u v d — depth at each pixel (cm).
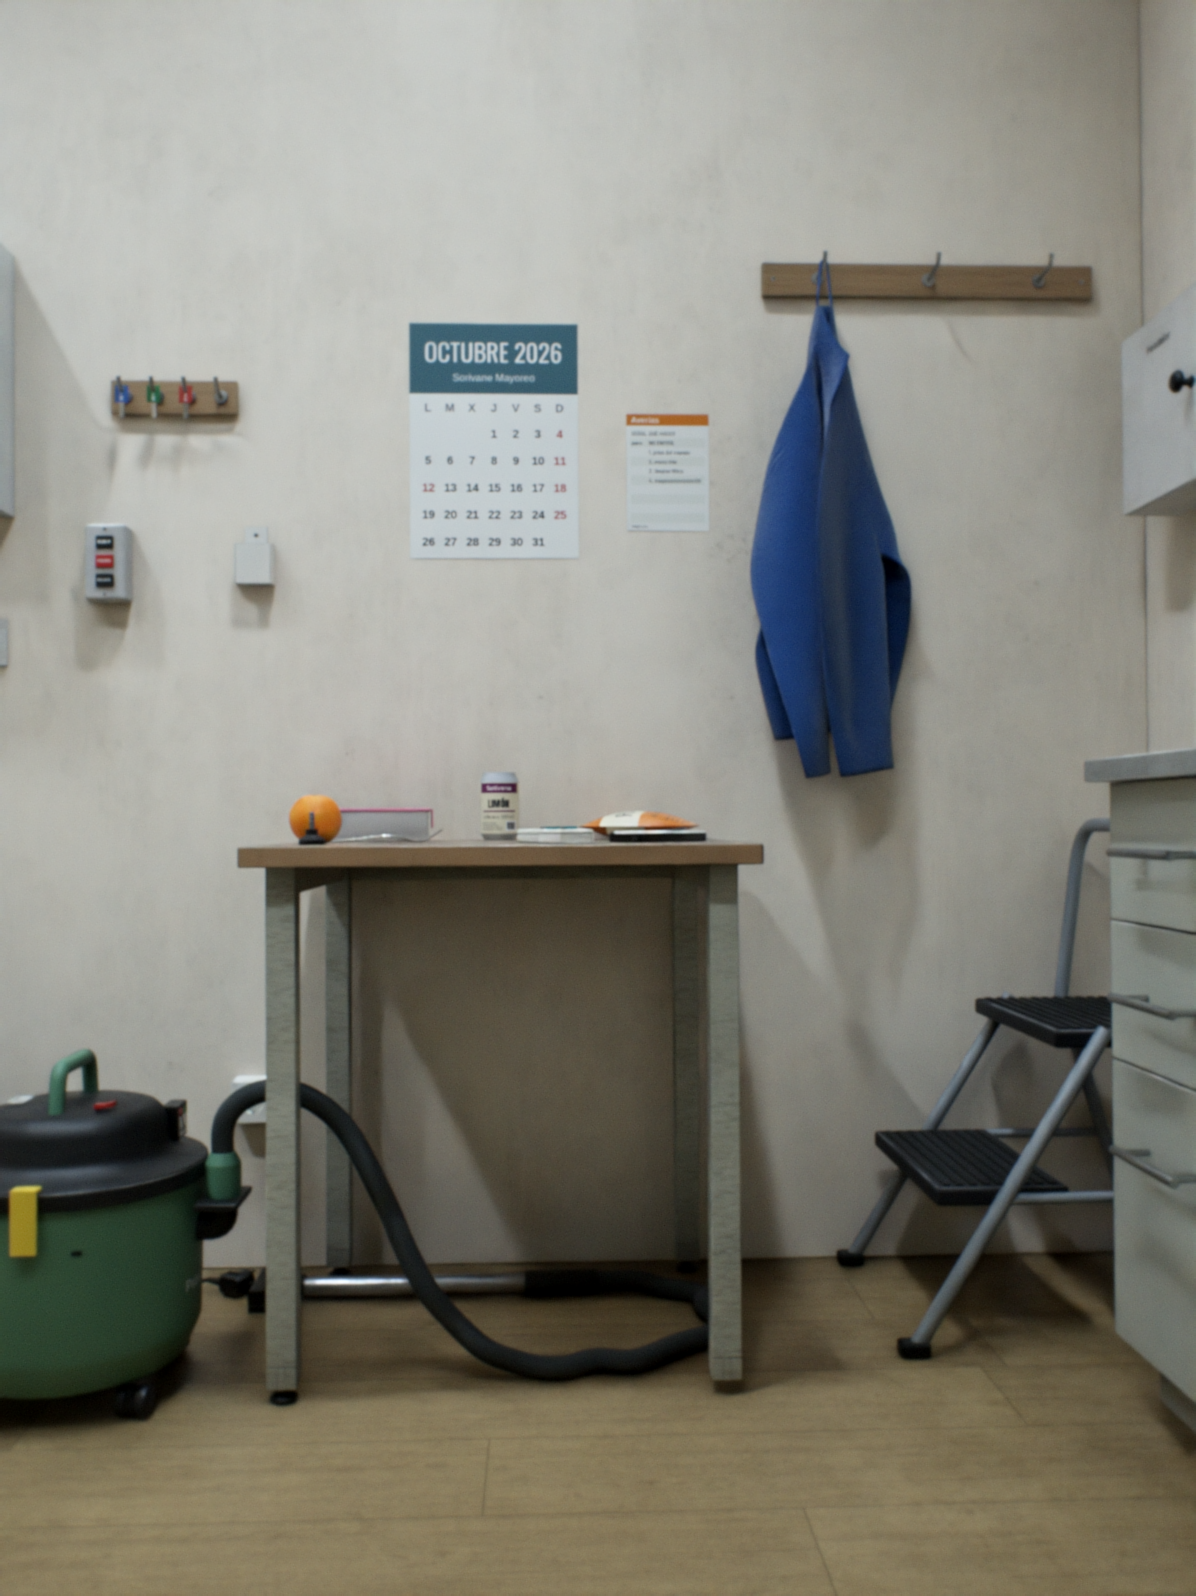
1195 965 158.7
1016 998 234.5
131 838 237.7
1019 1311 214.7
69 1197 171.5
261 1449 168.8
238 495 239.3
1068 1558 142.9
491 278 241.7
